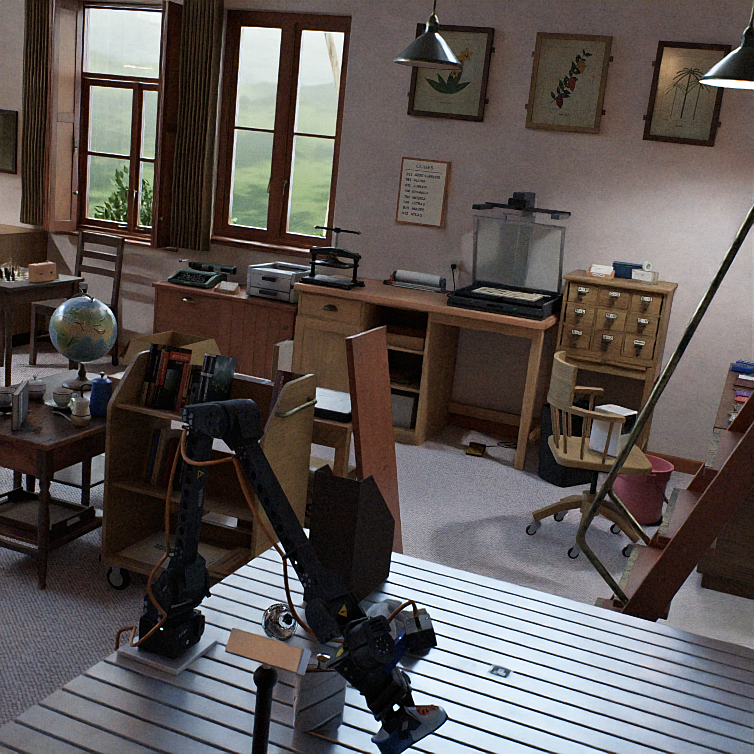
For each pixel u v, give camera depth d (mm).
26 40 7238
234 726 1772
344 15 6492
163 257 7238
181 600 1923
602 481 5747
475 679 2018
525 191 6160
